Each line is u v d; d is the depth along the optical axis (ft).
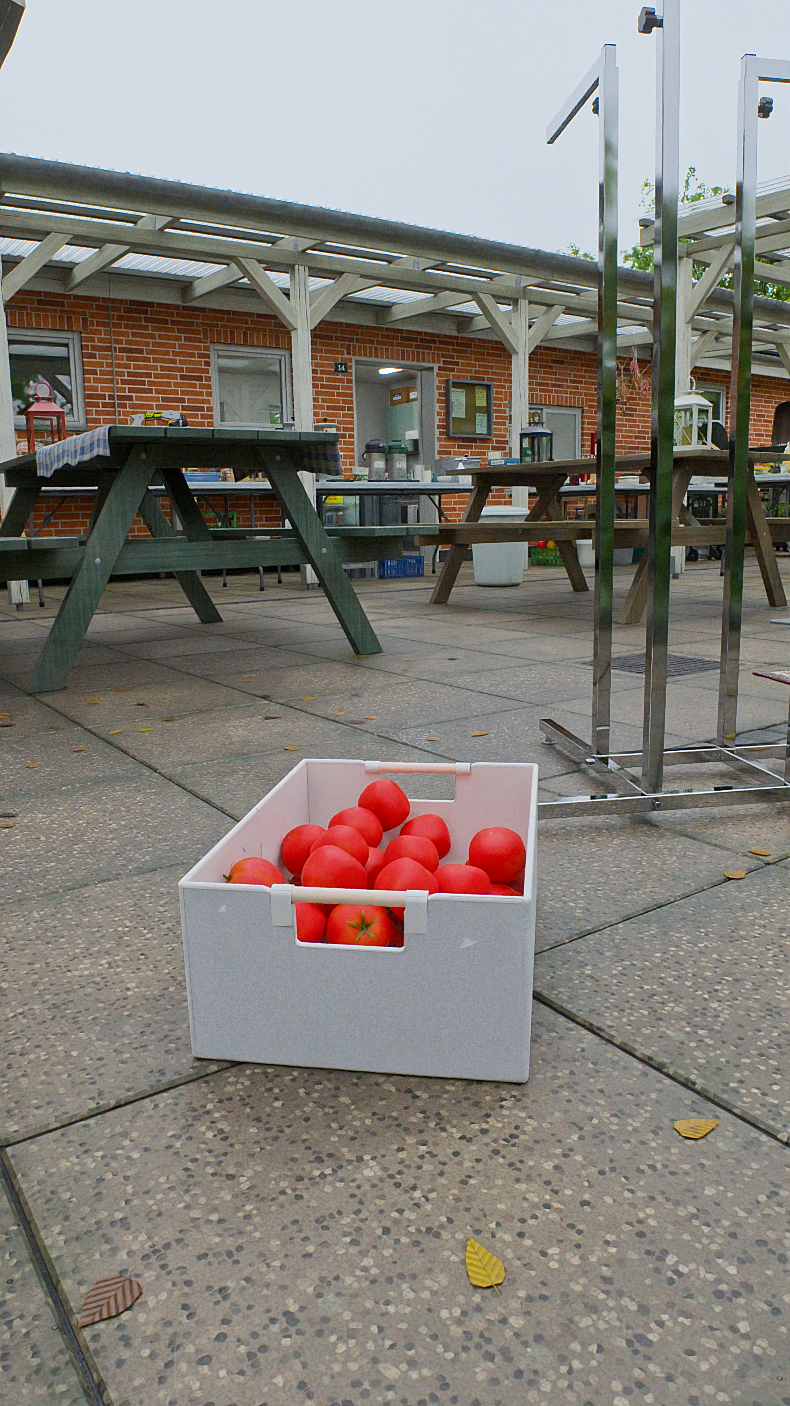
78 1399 1.599
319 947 2.541
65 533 25.529
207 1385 1.630
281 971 2.575
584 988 3.050
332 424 21.907
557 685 8.552
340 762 3.861
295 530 10.113
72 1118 2.424
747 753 5.569
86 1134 2.348
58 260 22.266
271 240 20.372
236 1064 2.685
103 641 12.547
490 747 6.299
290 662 10.290
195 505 10.141
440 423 32.117
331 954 2.540
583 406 35.790
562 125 5.455
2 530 12.590
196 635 12.968
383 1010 2.548
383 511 45.437
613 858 4.213
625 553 28.244
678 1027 2.796
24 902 3.839
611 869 4.082
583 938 3.416
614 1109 2.413
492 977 2.477
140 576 26.912
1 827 4.822
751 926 3.472
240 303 26.011
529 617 14.348
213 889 2.557
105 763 6.088
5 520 12.592
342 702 7.966
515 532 17.626
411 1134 2.335
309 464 10.235
